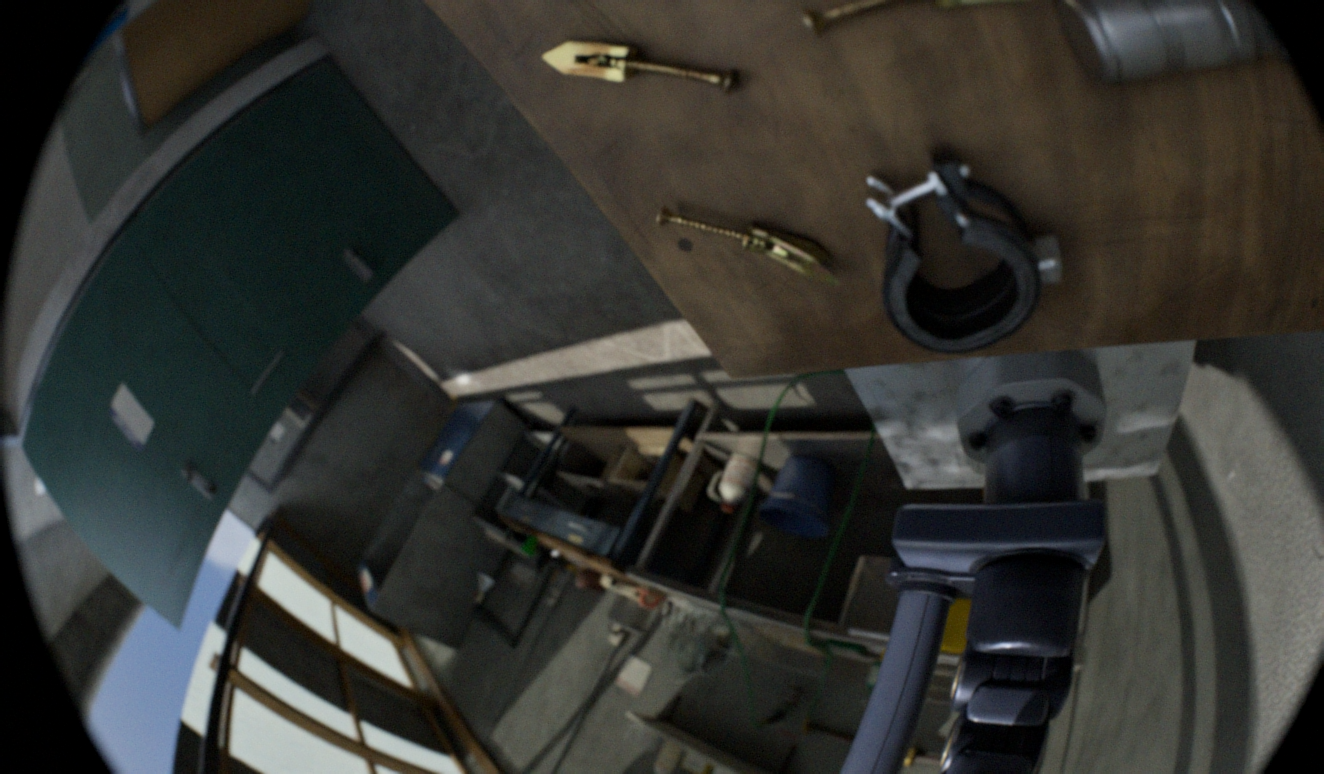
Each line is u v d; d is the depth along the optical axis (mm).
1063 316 121
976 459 384
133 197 385
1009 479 275
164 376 623
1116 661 442
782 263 162
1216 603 164
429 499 3514
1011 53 67
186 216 629
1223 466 216
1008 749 148
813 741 1178
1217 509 217
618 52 111
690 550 2169
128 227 404
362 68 1002
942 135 99
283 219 971
